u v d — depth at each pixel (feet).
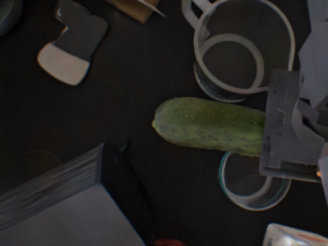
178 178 1.919
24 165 1.812
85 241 1.406
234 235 1.918
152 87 1.971
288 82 1.266
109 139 1.896
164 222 1.875
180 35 2.038
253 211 1.951
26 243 1.353
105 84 1.936
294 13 2.161
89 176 1.391
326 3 0.739
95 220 1.386
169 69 2.000
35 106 1.864
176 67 2.007
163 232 1.866
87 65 1.904
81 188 1.349
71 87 1.906
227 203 1.938
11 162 1.804
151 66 1.987
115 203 1.378
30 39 1.911
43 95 1.878
